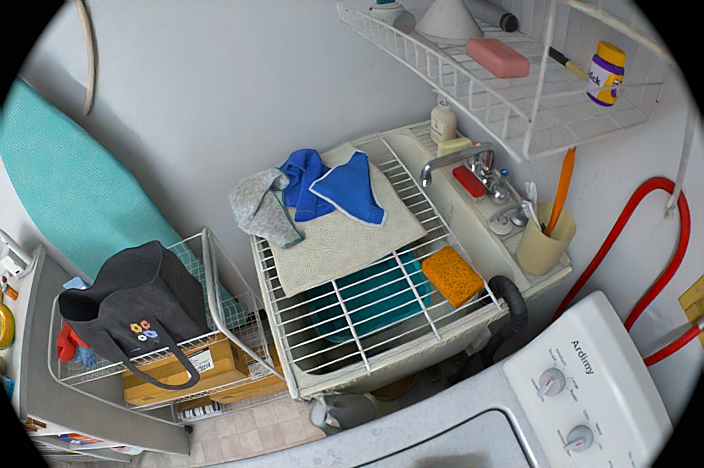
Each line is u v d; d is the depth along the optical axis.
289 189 0.768
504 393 0.429
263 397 1.324
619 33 0.280
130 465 1.110
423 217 0.960
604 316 0.317
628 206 0.394
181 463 1.138
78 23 0.394
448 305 0.932
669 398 0.342
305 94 0.788
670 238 0.329
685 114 0.233
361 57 0.754
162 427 1.080
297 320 0.747
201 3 0.509
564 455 0.326
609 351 0.293
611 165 0.421
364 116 0.903
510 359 0.445
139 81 0.580
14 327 0.543
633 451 0.222
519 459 0.363
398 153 0.924
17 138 0.421
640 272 0.414
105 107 0.580
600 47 0.256
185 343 0.692
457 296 0.540
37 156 0.486
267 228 0.693
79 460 1.010
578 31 0.355
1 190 0.532
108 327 0.587
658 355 0.334
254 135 0.826
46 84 0.445
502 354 1.101
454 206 0.757
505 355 1.078
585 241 0.550
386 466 0.394
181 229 0.965
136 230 0.795
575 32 0.362
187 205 0.908
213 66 0.638
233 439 1.212
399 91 0.872
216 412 1.206
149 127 0.679
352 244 0.665
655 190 0.339
